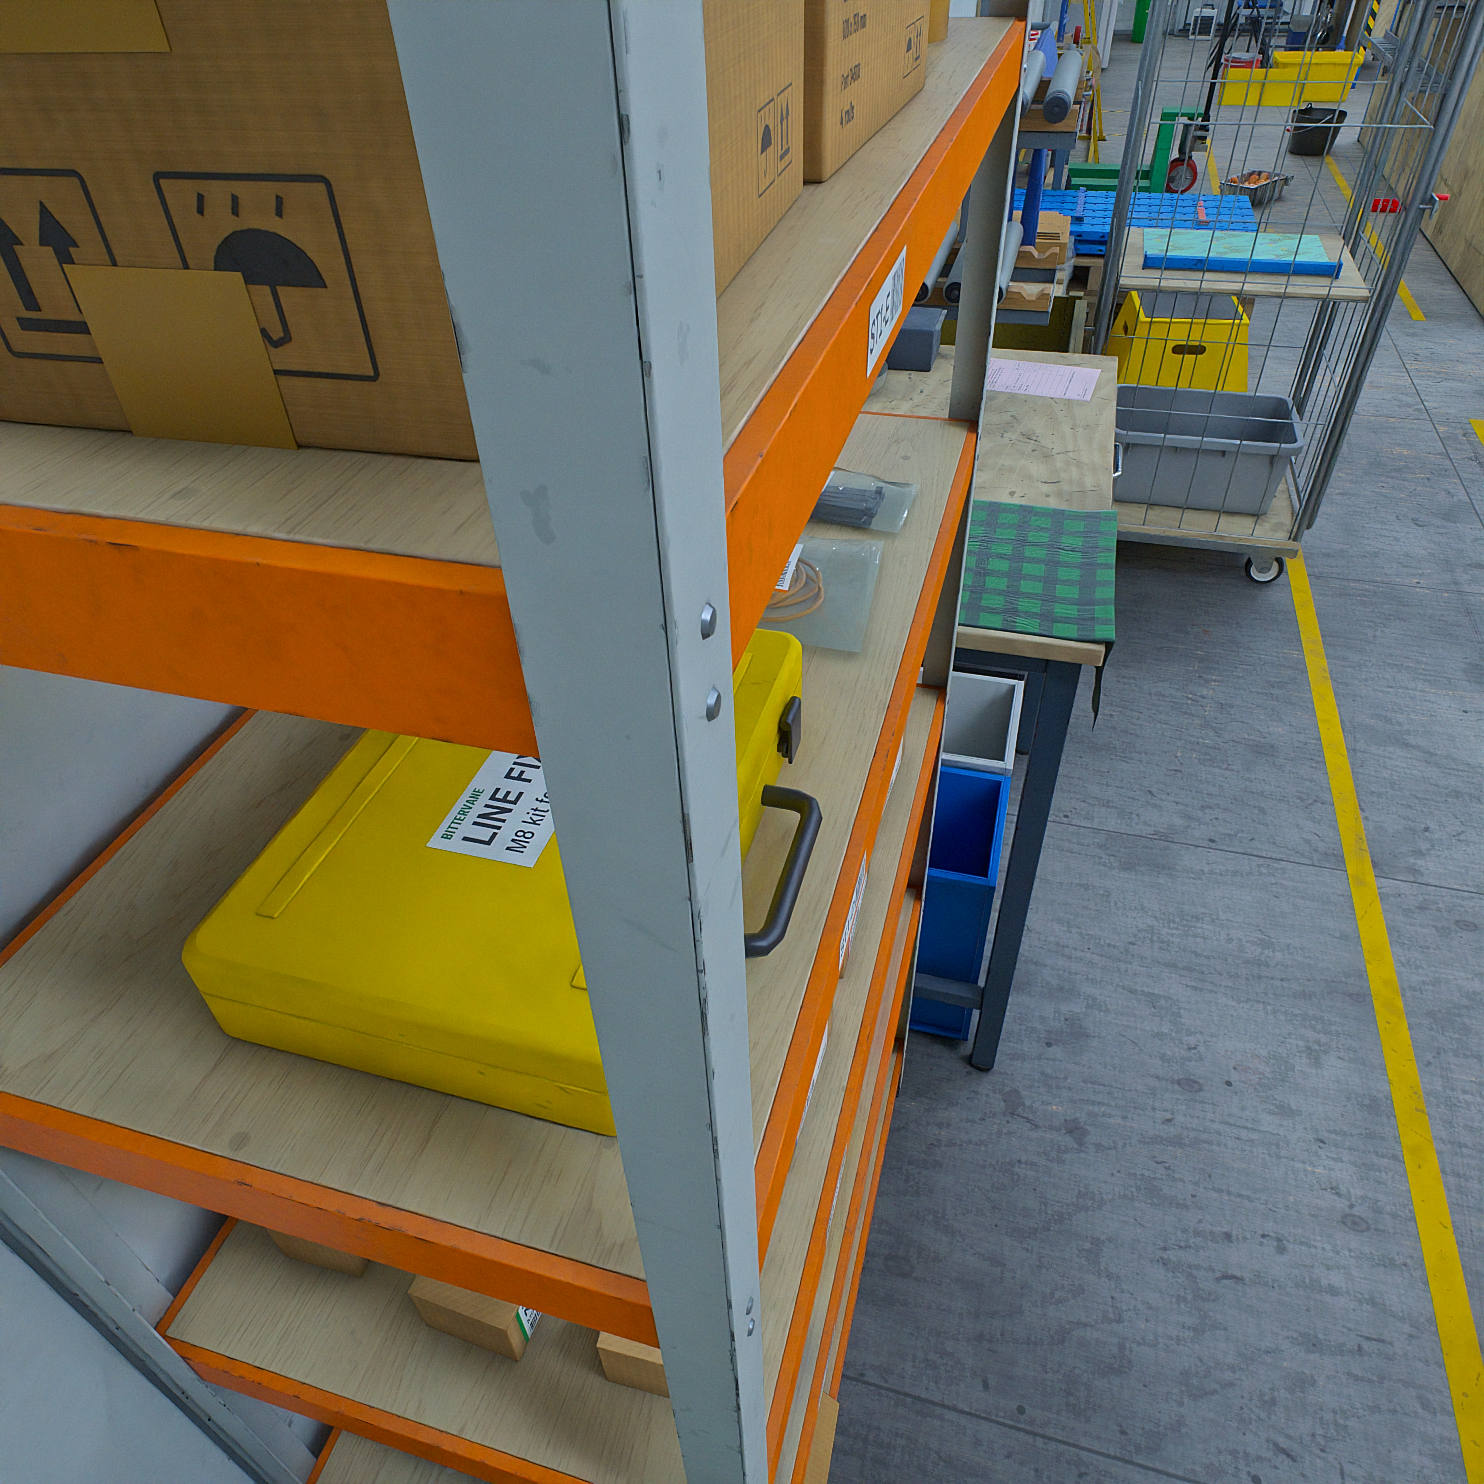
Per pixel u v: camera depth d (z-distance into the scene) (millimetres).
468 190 159
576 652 211
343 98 207
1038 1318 1538
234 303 242
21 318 259
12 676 591
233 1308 761
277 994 485
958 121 546
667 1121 322
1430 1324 1514
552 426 180
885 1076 1306
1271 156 6866
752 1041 522
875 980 962
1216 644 2791
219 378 256
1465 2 5379
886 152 493
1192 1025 1906
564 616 206
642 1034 295
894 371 1907
